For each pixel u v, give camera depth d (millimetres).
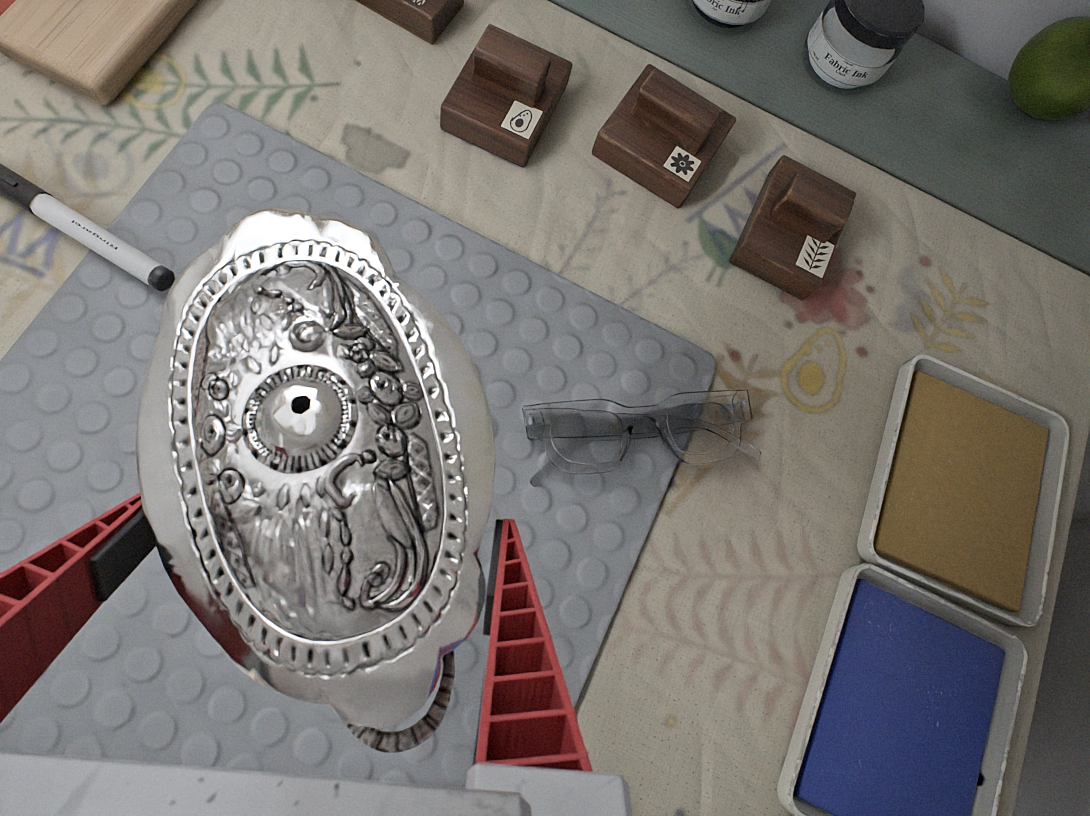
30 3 425
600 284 458
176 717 349
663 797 378
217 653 359
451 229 447
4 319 393
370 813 80
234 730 351
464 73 458
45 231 410
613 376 436
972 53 588
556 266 456
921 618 417
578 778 105
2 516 361
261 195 433
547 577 396
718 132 477
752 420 448
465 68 459
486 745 113
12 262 402
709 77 525
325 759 354
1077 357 501
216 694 354
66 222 394
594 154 481
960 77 565
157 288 394
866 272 493
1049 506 449
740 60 534
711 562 418
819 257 461
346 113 463
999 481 451
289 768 350
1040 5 535
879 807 384
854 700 398
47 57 417
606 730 383
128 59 431
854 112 537
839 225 443
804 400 458
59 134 428
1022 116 563
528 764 110
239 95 454
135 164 430
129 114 439
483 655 379
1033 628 439
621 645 397
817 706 386
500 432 415
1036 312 507
